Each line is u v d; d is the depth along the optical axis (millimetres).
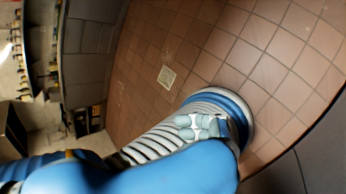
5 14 534
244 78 741
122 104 1883
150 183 55
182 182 57
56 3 1013
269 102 650
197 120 180
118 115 2066
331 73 360
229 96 711
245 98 754
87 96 1844
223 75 835
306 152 340
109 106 2301
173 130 445
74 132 2005
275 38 563
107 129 2670
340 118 231
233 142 89
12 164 111
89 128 2545
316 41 395
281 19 509
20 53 916
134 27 1421
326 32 336
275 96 621
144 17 1275
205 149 77
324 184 154
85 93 1780
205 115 174
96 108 2242
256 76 687
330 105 379
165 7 1063
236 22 702
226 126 132
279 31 537
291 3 436
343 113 223
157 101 1323
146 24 1268
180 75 1078
